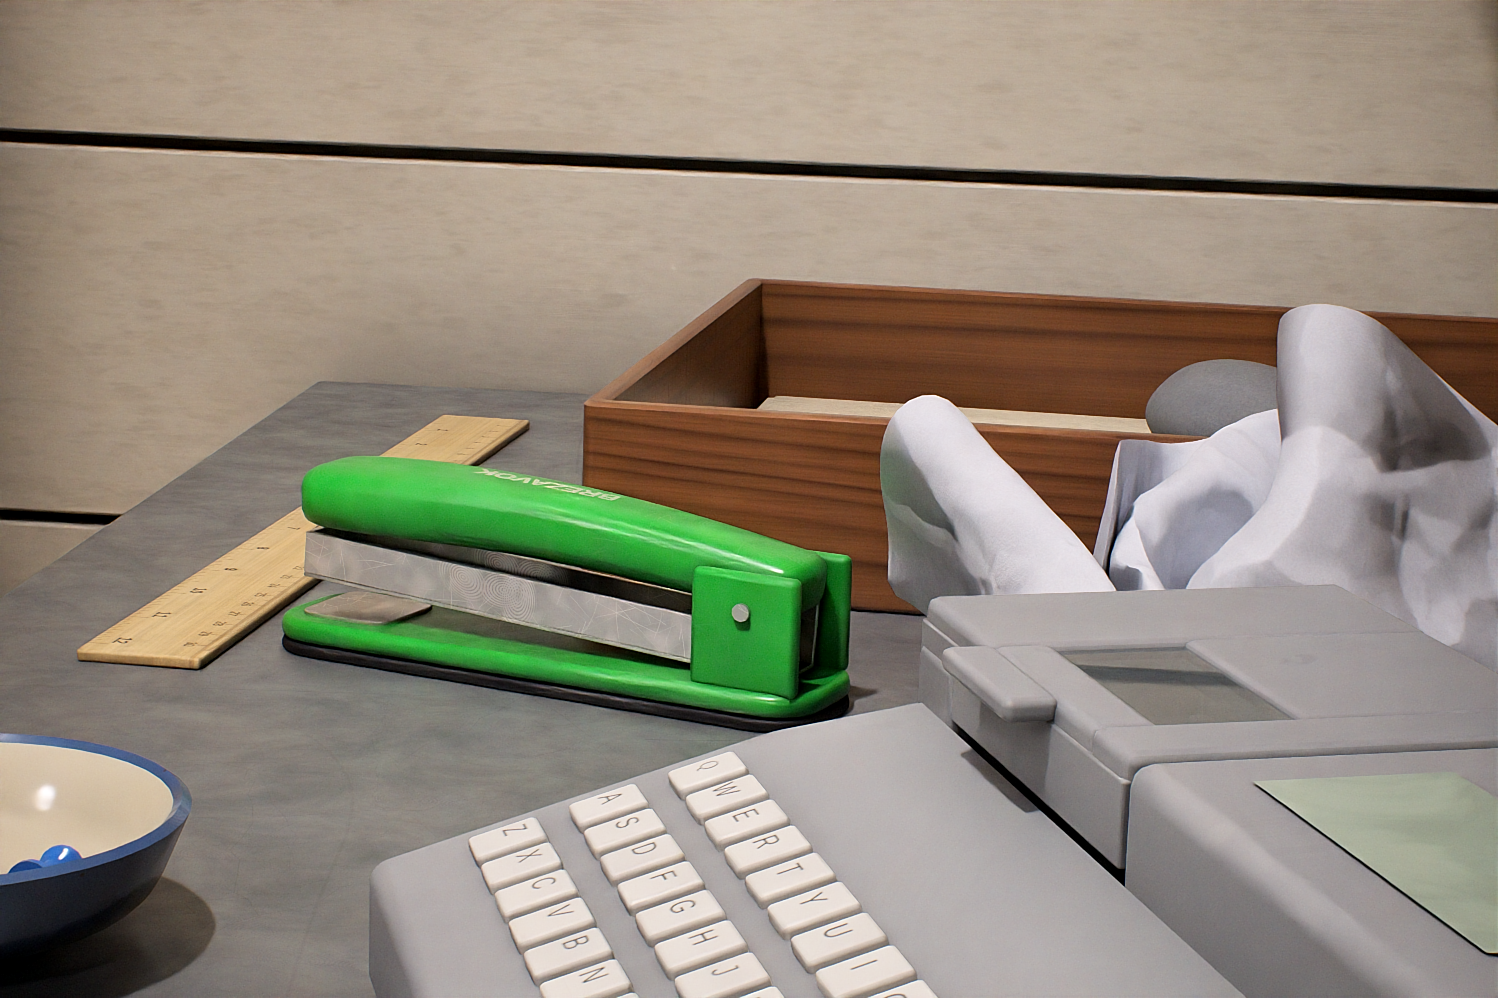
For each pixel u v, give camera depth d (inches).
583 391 41.95
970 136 40.70
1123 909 16.04
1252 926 14.69
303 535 31.72
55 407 42.79
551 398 40.99
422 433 37.57
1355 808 15.48
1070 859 16.83
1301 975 14.15
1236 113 40.28
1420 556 23.56
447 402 40.43
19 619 28.36
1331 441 23.44
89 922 19.04
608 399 29.99
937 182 40.90
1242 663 18.38
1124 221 40.70
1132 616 19.45
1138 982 15.10
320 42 41.34
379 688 26.39
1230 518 25.55
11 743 21.26
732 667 25.47
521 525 26.31
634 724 25.53
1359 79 40.03
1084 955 15.51
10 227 42.31
